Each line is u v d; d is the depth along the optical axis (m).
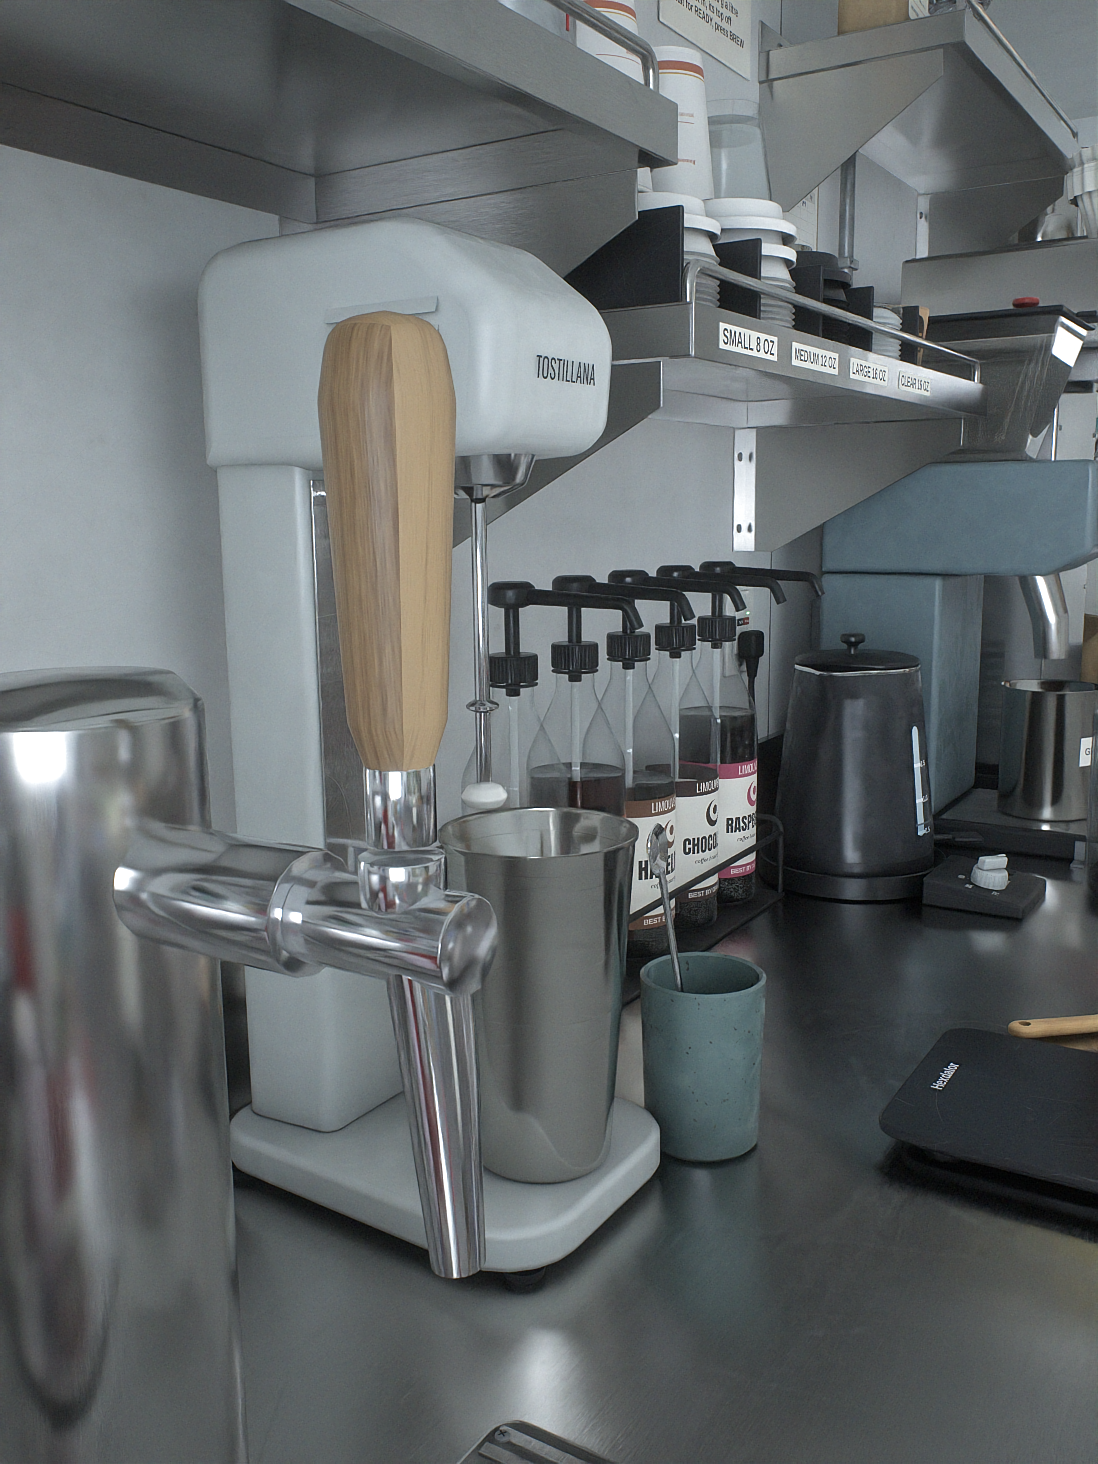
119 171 0.672
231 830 0.782
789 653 1.533
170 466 0.719
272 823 0.684
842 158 1.295
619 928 0.634
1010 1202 0.677
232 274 0.628
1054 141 1.559
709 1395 0.533
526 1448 0.474
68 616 0.670
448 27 0.499
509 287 0.568
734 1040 0.707
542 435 0.600
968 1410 0.523
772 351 0.790
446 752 0.962
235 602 0.671
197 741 0.371
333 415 0.284
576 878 0.607
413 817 0.304
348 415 0.282
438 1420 0.521
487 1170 0.661
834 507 1.329
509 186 0.721
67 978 0.349
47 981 0.348
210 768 0.763
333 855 0.338
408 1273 0.621
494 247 0.610
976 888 1.163
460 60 0.508
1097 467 1.252
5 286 0.624
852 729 1.186
